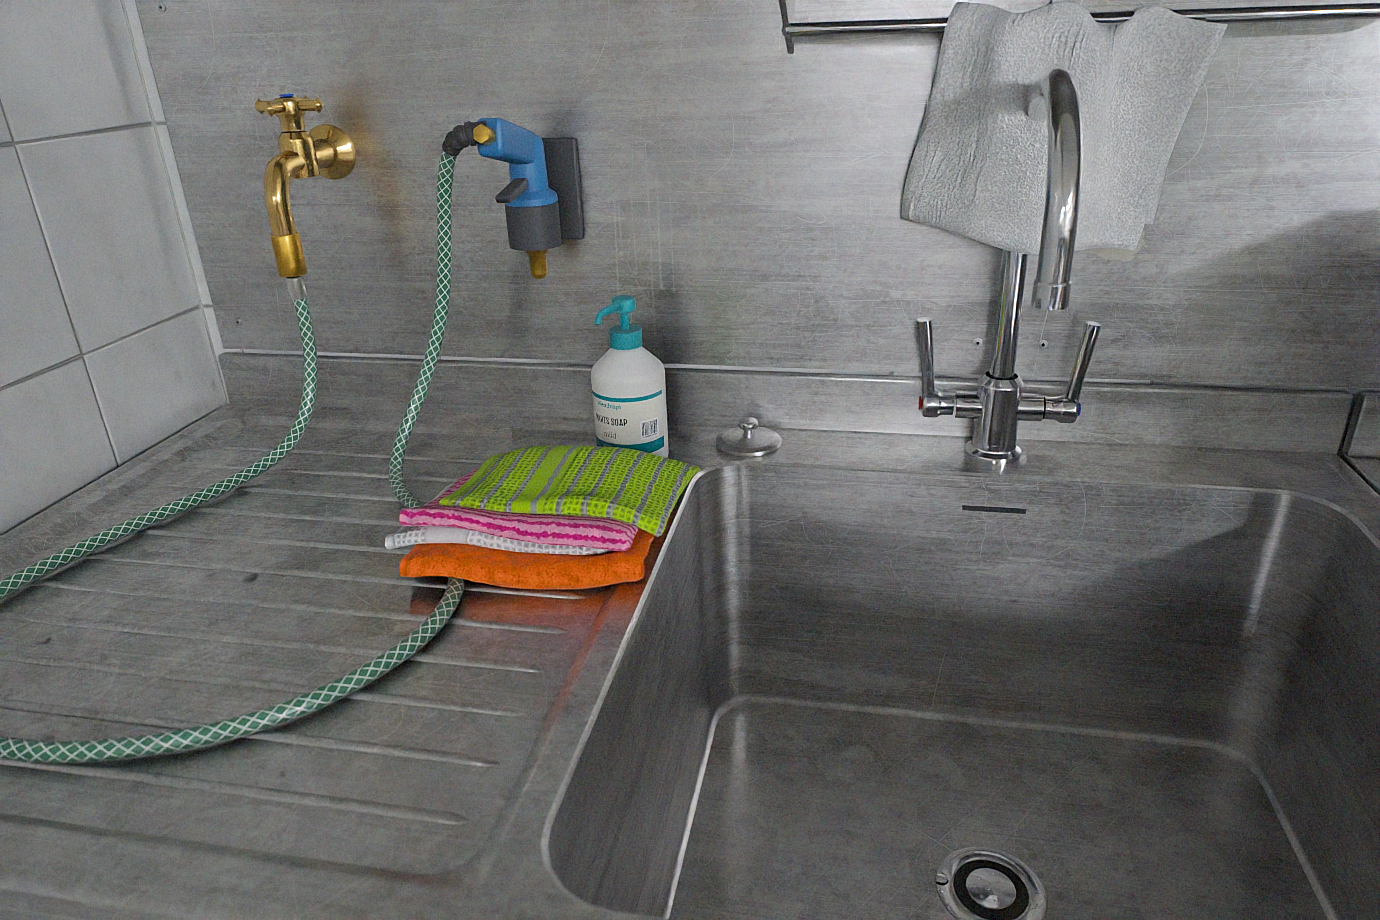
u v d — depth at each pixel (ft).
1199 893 2.550
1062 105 2.079
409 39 2.967
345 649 2.172
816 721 3.225
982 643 3.089
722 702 3.304
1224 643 2.925
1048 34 2.441
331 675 2.096
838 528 3.030
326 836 1.673
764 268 3.059
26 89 2.792
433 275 3.295
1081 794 2.886
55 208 2.912
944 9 2.647
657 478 2.637
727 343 3.192
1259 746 2.944
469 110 3.026
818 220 2.961
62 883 1.566
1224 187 2.701
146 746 1.847
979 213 2.604
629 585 2.357
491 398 3.407
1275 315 2.820
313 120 3.140
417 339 3.415
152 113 3.270
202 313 3.572
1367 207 2.653
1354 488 2.704
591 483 2.548
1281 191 2.677
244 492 2.961
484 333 3.353
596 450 2.755
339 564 2.537
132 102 3.189
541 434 3.285
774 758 3.069
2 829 1.685
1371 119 2.562
